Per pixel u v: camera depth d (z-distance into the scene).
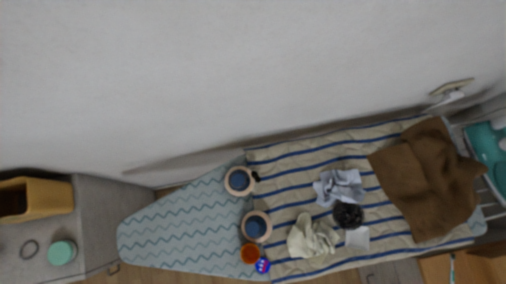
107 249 1.058
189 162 1.181
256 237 0.812
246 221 0.835
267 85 0.562
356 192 0.879
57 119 0.520
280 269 0.845
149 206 0.882
